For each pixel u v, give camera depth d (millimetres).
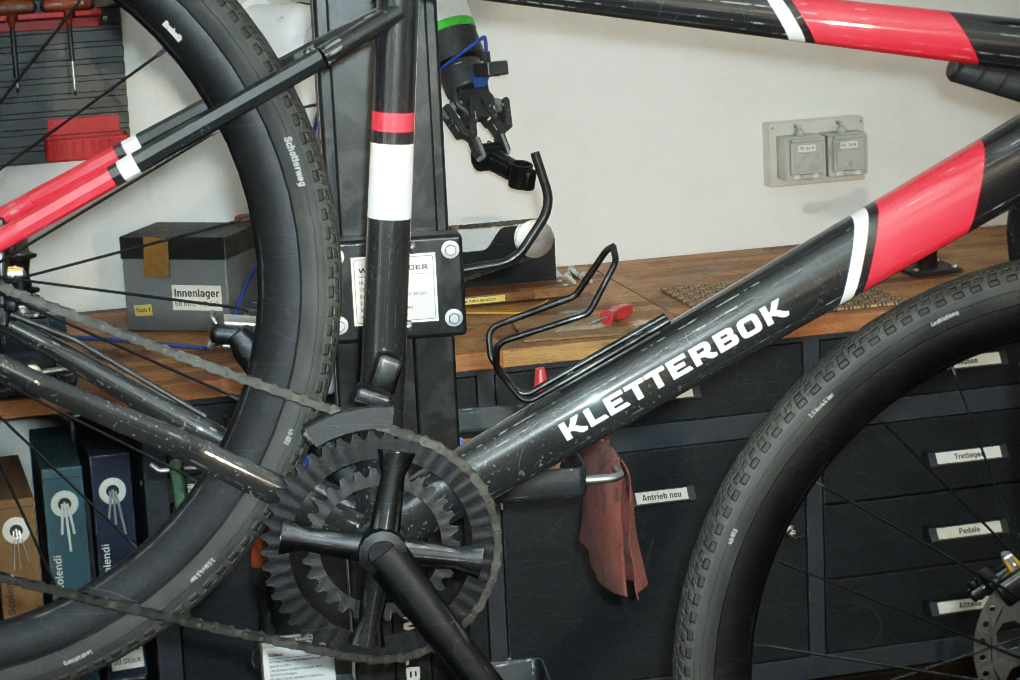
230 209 4770
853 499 4457
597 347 4248
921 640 4552
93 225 4710
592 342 4244
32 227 1902
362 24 1951
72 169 2039
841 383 2062
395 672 2690
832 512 4452
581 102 4904
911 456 4470
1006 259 4782
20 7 4529
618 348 2042
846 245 2036
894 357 2066
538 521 4315
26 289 3976
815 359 4386
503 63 4178
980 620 2181
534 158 2556
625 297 4597
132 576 2037
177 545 2035
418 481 2013
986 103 5115
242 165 1982
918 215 2035
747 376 4361
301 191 1979
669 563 4392
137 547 2042
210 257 4434
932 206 2035
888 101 5062
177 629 4189
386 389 2007
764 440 2070
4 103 4600
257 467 2002
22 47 4593
